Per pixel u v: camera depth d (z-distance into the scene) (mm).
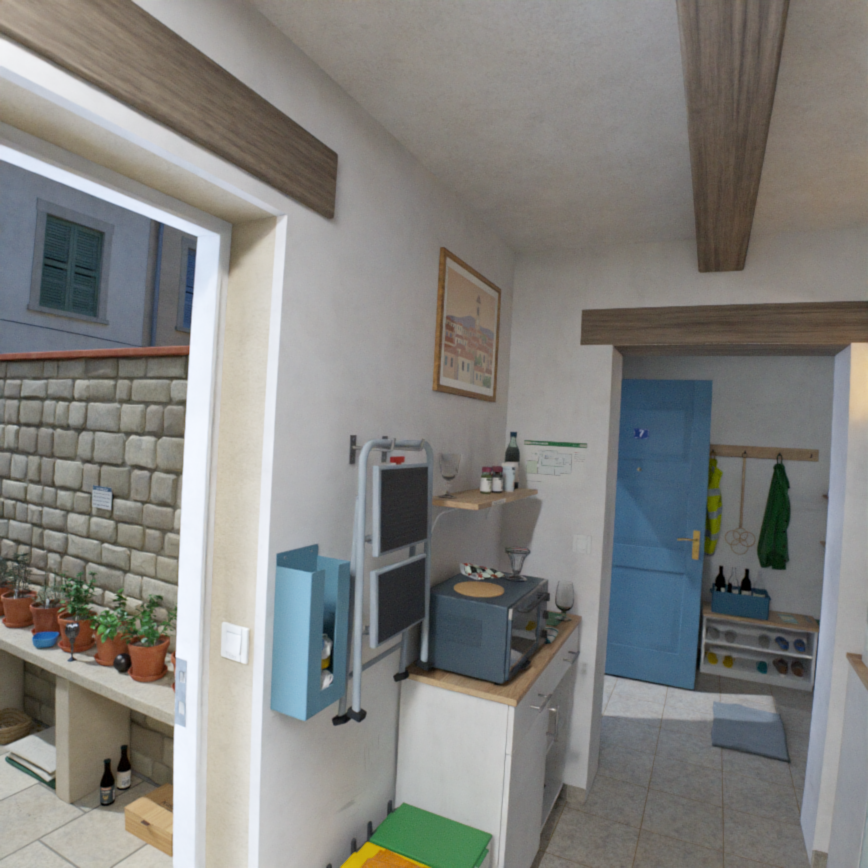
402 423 1829
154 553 2534
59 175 1037
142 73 925
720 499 4278
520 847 1862
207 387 1329
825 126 1471
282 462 1323
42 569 2927
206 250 1363
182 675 1372
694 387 3823
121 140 962
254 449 1317
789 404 4183
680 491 3843
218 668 1350
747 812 2479
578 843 2266
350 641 1470
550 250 2678
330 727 1536
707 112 1210
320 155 1367
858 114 1398
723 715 3397
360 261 1573
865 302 2119
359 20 1198
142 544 2557
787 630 4112
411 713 1850
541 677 1980
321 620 1309
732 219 1788
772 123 1484
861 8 1042
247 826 1301
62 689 2306
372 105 1534
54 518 2860
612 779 2733
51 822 2166
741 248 2046
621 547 3988
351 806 1646
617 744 3068
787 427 4185
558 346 2649
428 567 1763
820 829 2116
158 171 1086
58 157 986
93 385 2741
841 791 2017
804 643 3921
